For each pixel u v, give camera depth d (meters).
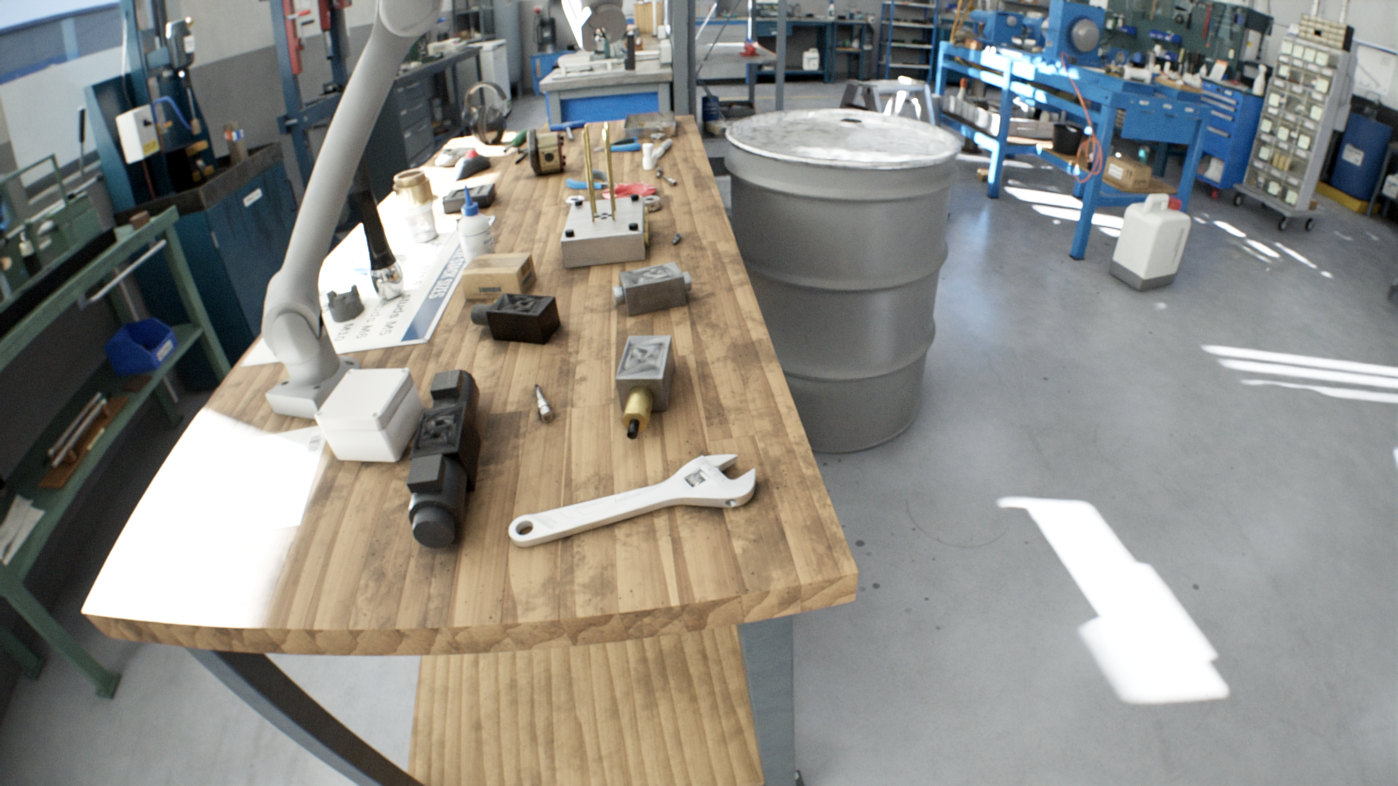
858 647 1.218
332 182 0.453
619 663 0.925
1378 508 1.542
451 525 0.383
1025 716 1.073
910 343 1.662
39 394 0.770
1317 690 1.032
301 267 0.457
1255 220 4.209
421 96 3.478
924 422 1.899
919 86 3.132
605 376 0.601
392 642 0.330
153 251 1.025
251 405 0.486
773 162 1.346
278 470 0.419
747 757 0.807
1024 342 2.347
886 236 1.420
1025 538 1.504
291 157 2.501
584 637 0.378
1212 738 0.980
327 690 0.886
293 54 1.983
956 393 2.038
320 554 0.358
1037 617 1.291
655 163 1.246
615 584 0.392
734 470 0.503
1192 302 2.782
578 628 0.371
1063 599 1.334
